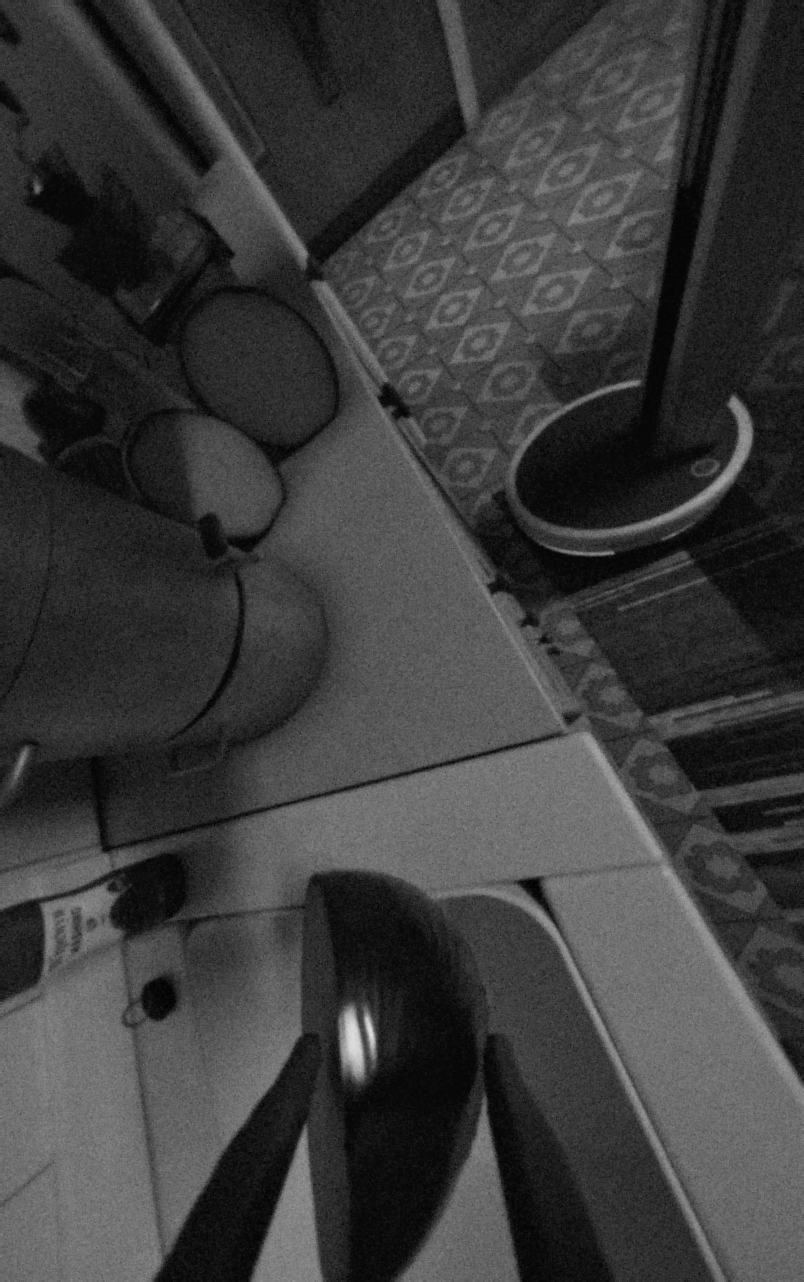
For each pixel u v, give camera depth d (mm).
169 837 380
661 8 1231
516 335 1284
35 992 329
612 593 1036
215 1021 336
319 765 313
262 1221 73
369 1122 91
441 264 1471
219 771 362
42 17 441
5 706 160
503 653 261
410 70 1343
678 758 920
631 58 1251
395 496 320
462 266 1426
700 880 872
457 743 266
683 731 923
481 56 1541
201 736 279
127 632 186
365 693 304
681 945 198
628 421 830
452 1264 299
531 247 1309
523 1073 362
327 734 314
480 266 1390
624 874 215
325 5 1189
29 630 154
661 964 201
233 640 240
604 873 220
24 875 359
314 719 322
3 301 306
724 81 334
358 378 359
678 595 969
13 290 304
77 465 471
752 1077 180
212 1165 301
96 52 471
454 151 1528
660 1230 285
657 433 702
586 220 1235
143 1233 303
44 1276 268
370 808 287
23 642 154
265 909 318
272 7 1170
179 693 223
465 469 1293
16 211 567
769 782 843
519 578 1157
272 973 391
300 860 308
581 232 1237
